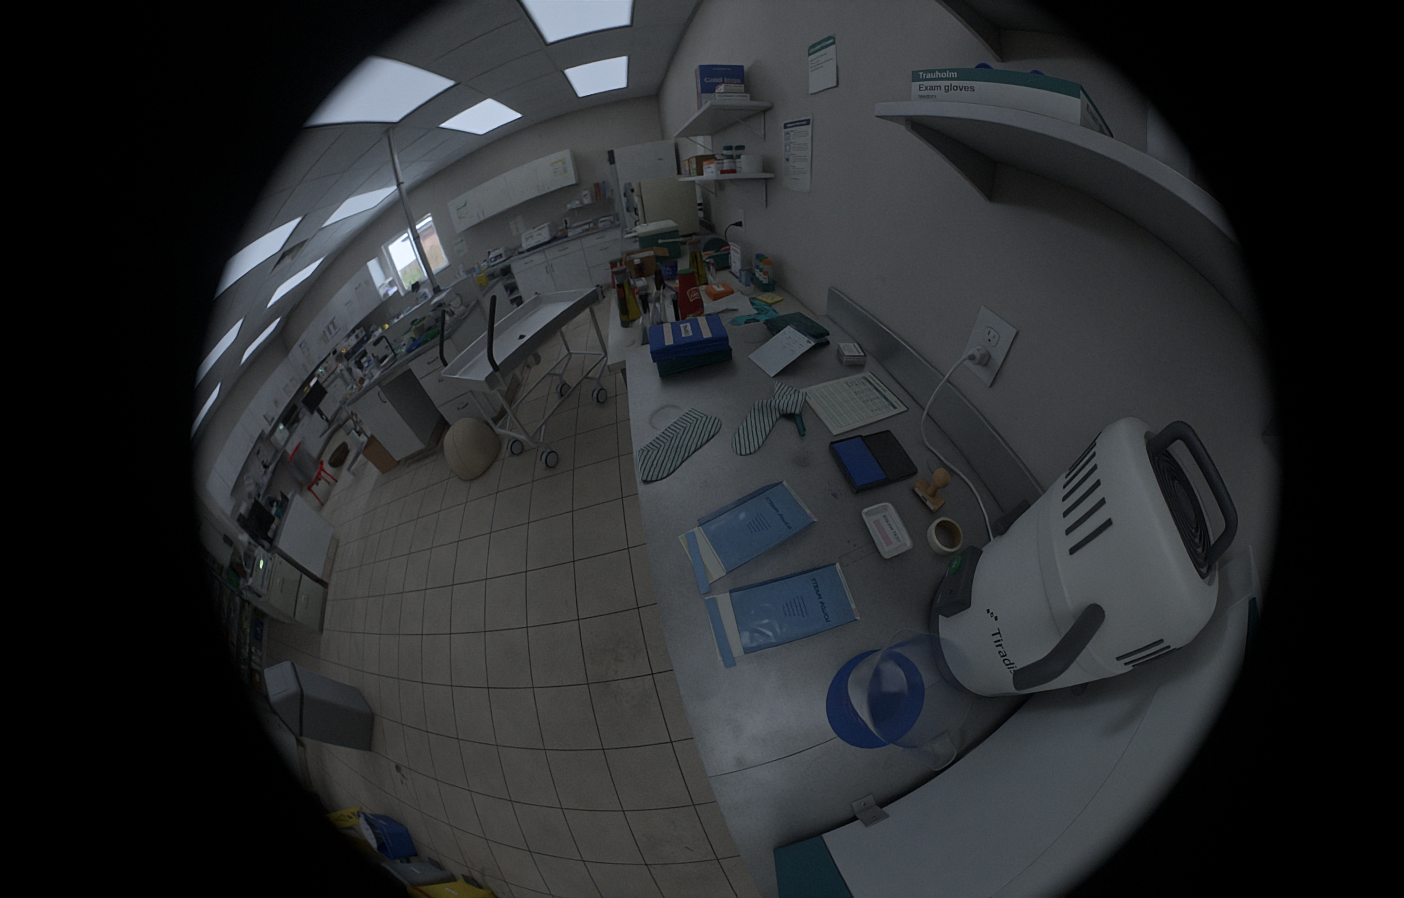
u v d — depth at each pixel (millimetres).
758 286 1180
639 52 918
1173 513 62
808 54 349
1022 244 271
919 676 315
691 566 446
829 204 690
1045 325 295
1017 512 284
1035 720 174
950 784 170
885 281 630
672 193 1588
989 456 476
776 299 1076
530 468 1750
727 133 1047
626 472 1698
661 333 727
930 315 539
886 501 497
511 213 2658
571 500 1590
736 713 312
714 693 330
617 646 1116
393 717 587
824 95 434
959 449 554
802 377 714
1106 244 133
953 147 213
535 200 2682
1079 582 129
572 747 803
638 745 846
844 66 310
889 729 275
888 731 273
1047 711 170
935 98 143
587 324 3002
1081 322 229
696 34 658
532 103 1225
